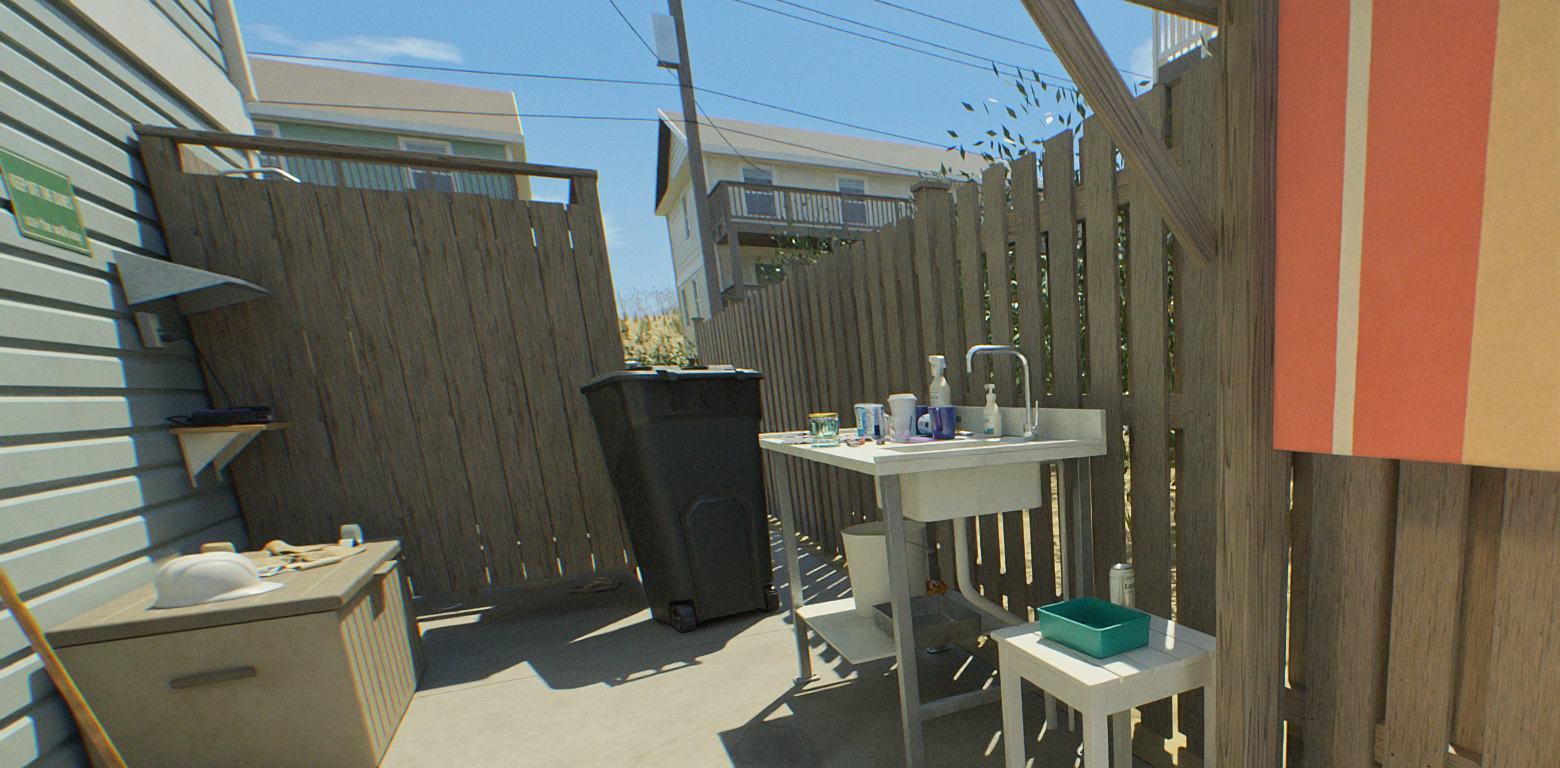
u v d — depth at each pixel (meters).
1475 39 0.871
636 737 2.589
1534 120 0.833
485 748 2.543
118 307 2.678
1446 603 1.517
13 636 1.927
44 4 2.570
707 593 3.716
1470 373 0.934
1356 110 1.006
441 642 3.673
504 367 3.714
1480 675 1.545
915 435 2.678
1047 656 1.746
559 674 3.200
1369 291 1.032
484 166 3.545
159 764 2.139
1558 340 0.847
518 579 3.887
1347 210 1.039
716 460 3.681
